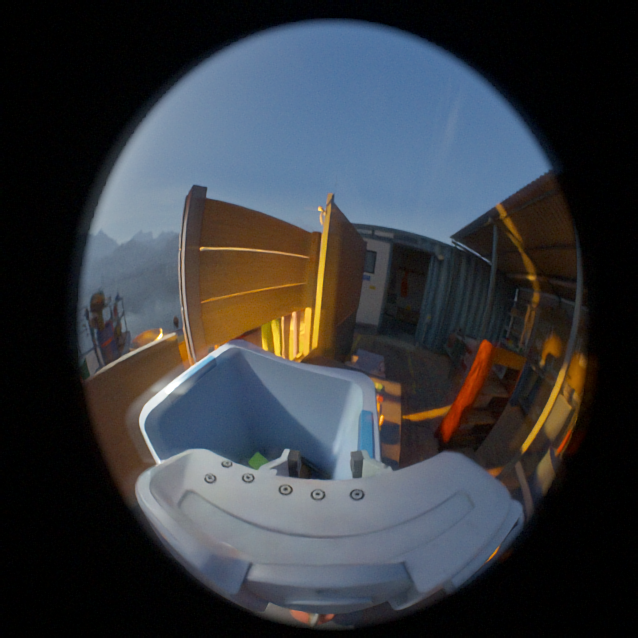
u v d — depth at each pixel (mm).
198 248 255
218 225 323
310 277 919
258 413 300
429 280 2987
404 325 4990
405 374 2353
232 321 473
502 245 1221
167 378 207
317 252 875
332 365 890
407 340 3749
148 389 142
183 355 1287
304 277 894
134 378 102
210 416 195
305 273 894
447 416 1109
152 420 69
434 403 1707
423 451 1079
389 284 5550
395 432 499
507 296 2020
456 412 981
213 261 347
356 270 1909
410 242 2973
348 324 2136
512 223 663
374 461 90
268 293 634
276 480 58
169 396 110
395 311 5688
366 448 134
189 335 288
